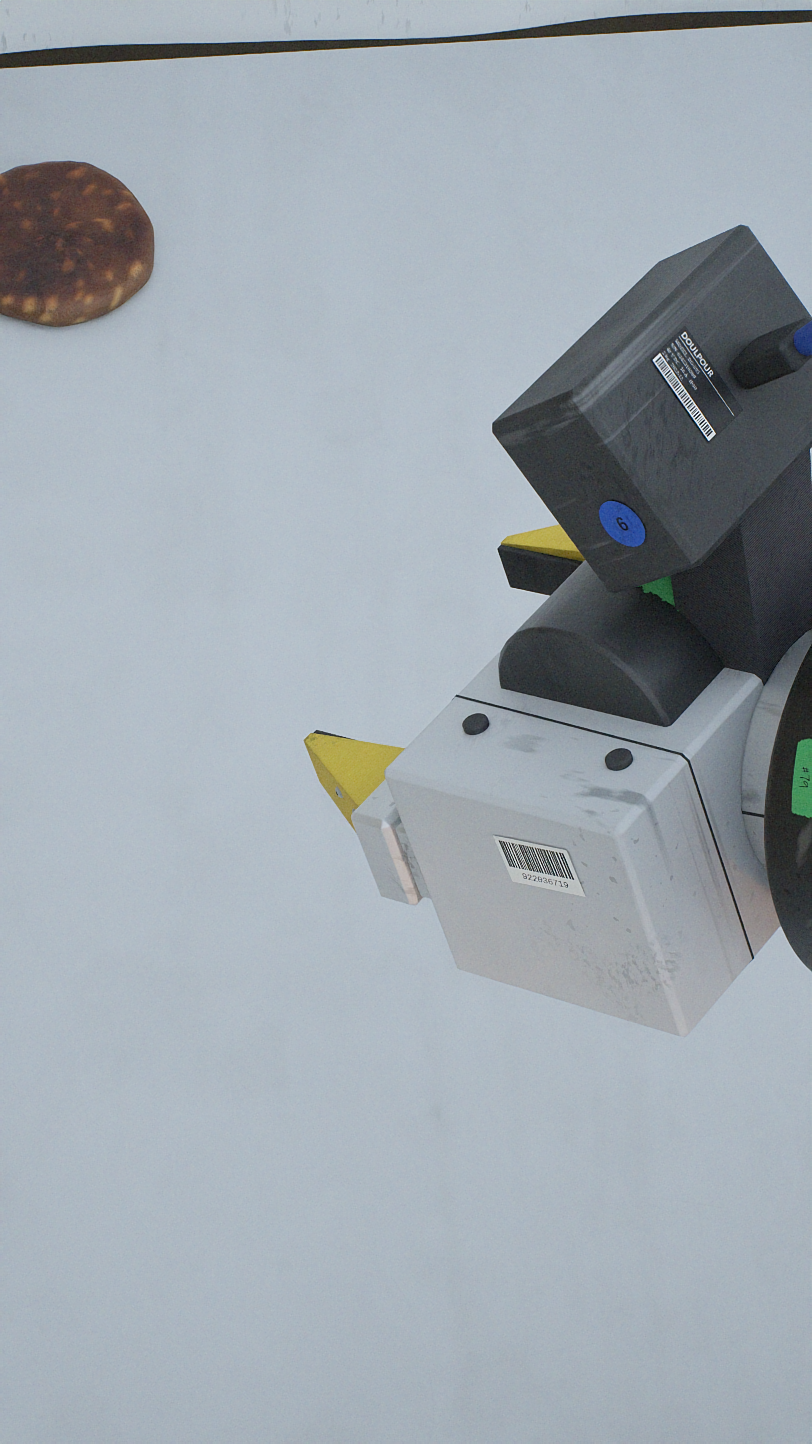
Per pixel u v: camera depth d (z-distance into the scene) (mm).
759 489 769
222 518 1290
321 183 1381
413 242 1366
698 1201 1144
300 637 1262
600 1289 1126
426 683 1253
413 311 1347
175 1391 1103
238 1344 1112
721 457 764
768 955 1195
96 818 1218
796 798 770
